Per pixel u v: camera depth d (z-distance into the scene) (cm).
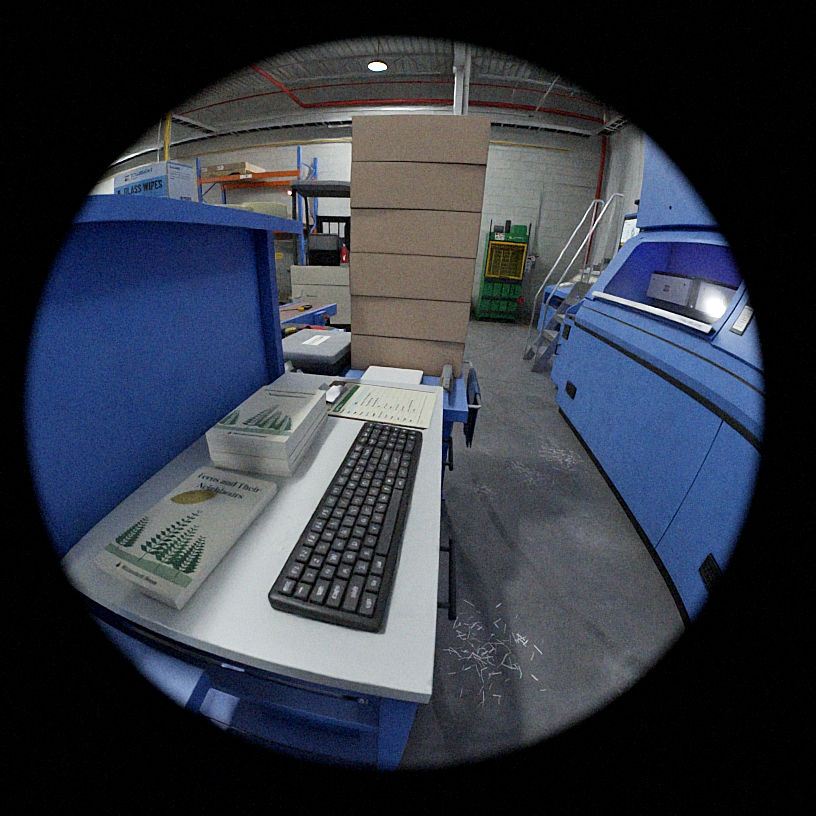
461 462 231.1
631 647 111.5
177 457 60.5
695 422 131.6
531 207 710.4
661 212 203.4
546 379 401.6
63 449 40.9
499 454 242.6
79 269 39.9
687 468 133.5
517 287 704.7
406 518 49.7
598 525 177.3
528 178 684.8
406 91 640.3
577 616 127.4
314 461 62.0
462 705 97.4
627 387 192.4
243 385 90.0
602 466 213.0
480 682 104.7
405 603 37.0
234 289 80.4
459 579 145.5
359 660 30.7
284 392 72.6
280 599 34.6
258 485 52.1
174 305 61.2
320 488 55.1
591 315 252.0
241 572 39.3
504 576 147.2
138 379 54.7
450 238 108.7
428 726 91.1
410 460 61.2
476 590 140.3
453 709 96.3
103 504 48.6
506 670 108.4
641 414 175.2
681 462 138.1
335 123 668.9
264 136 718.3
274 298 93.9
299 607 34.1
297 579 36.8
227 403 83.3
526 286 787.9
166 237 56.1
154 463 60.2
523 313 816.3
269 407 65.4
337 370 126.1
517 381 389.7
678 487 137.7
